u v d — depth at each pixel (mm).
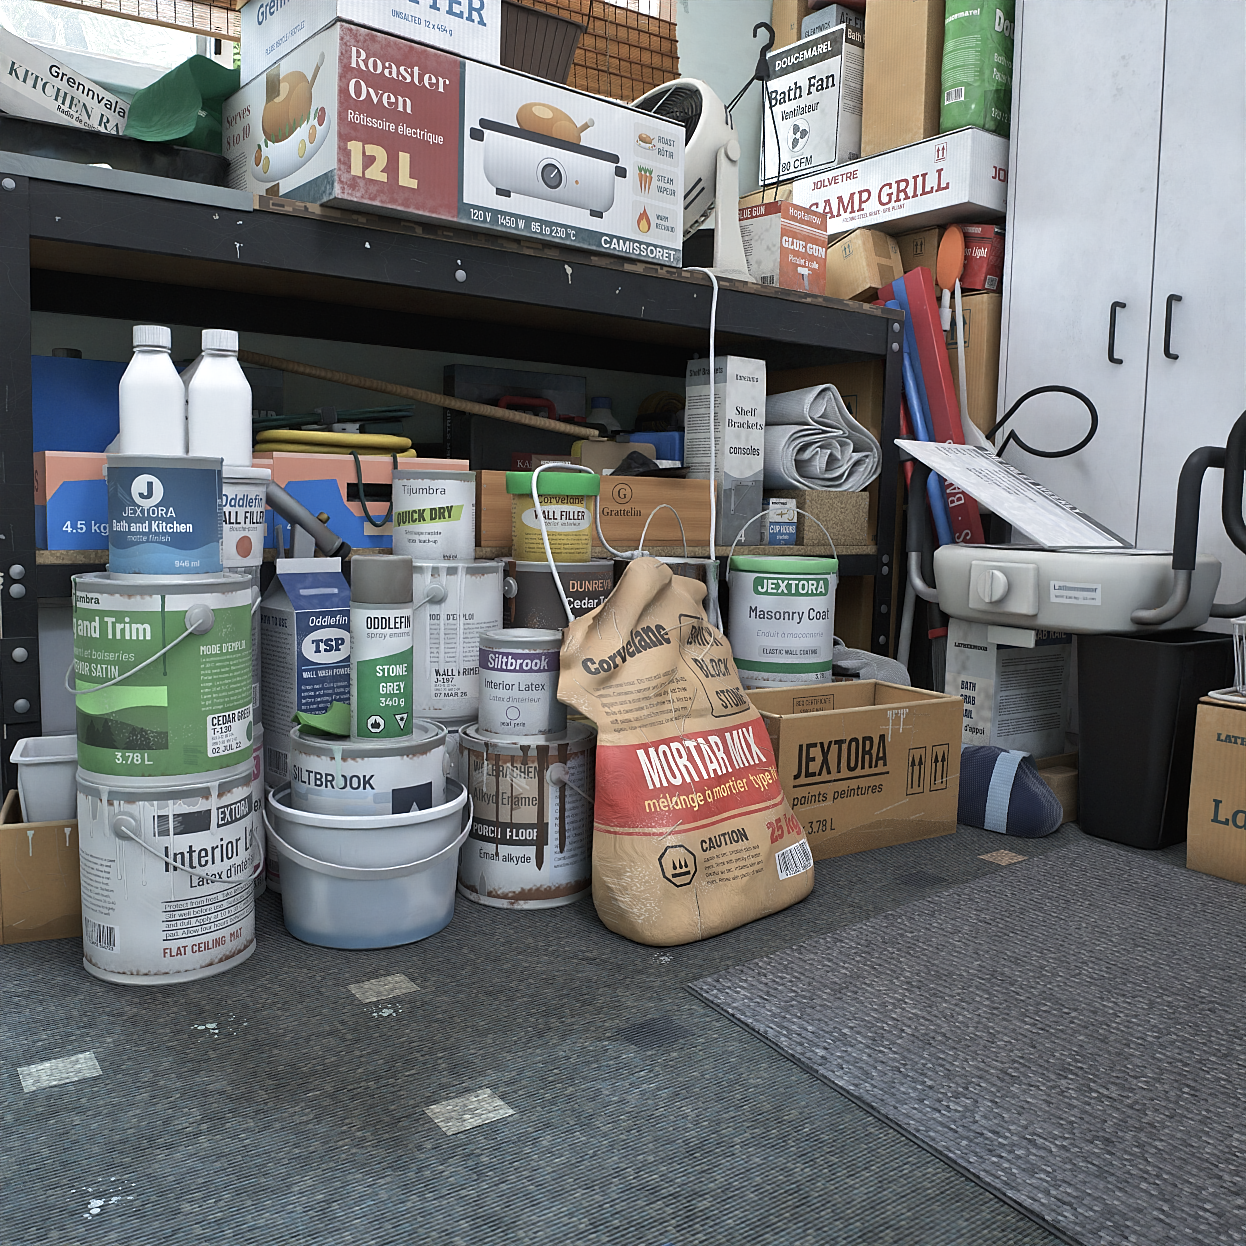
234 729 1081
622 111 1656
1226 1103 868
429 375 2193
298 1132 813
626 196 1676
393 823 1126
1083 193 1942
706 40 2503
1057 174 1982
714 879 1219
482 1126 829
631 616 1321
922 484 1838
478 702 1421
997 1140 815
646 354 2469
